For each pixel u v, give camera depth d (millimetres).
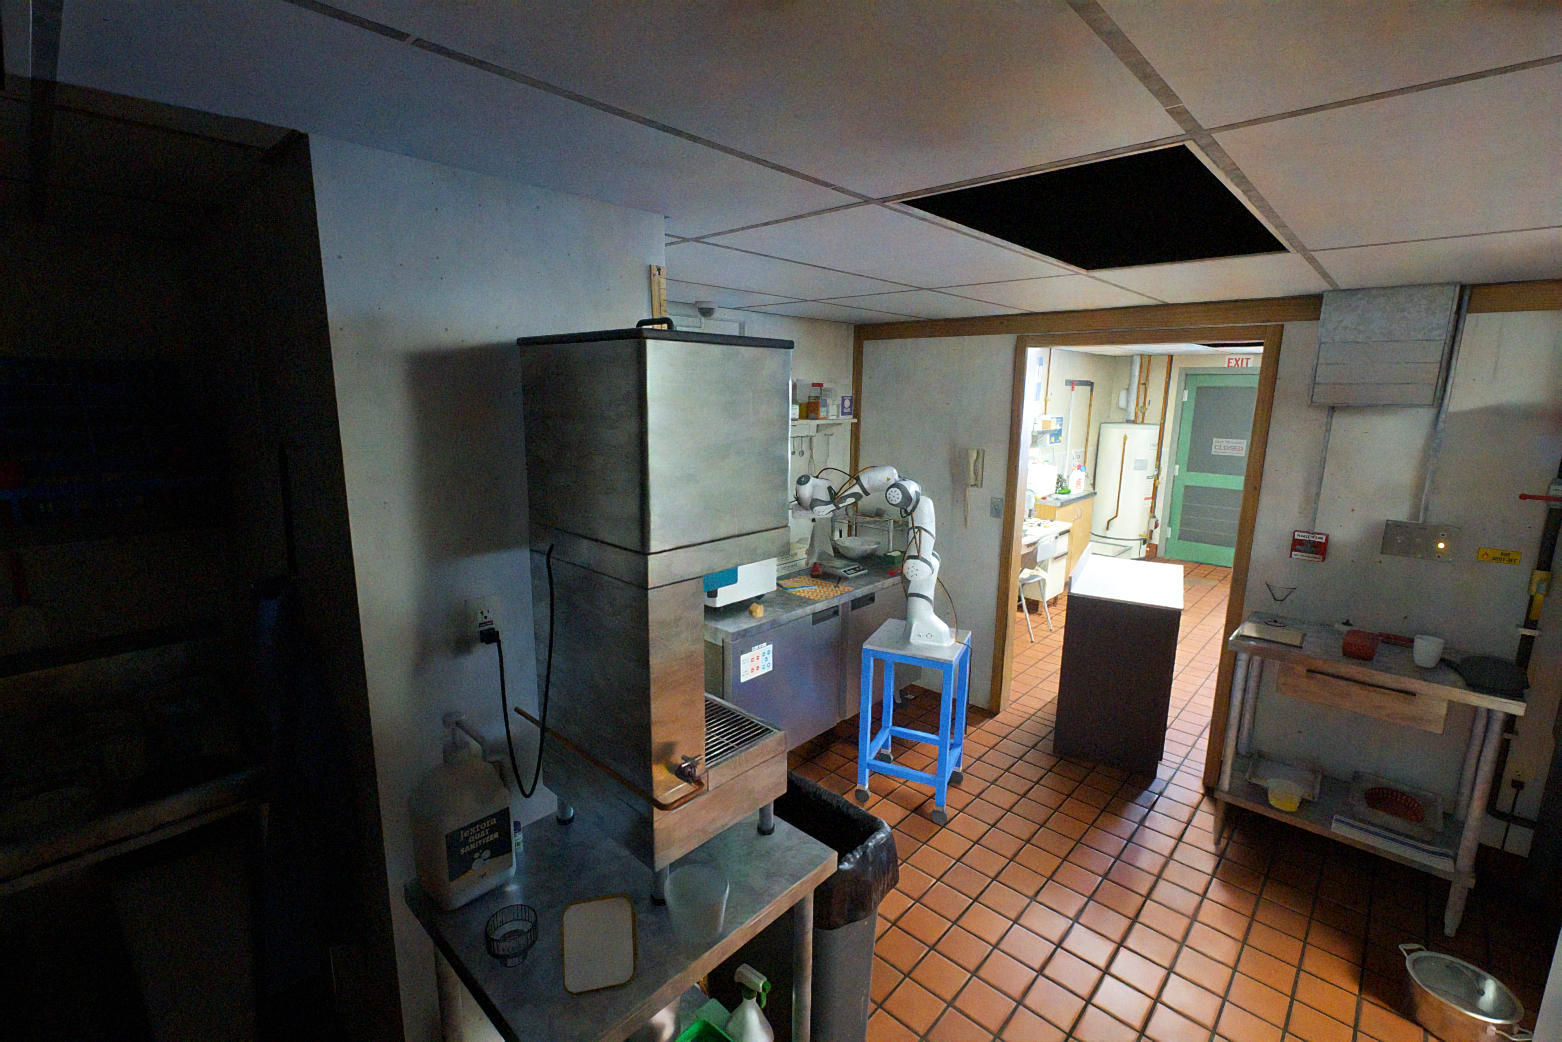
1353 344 2628
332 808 1378
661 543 1164
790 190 1396
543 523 1375
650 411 1111
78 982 1910
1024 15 733
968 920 2437
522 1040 1032
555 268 1432
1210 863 2746
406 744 1342
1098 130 1055
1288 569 2963
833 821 1838
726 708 1590
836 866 1464
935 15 732
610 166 1247
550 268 1424
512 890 1337
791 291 2836
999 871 2688
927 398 4050
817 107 974
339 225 1146
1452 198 1369
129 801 1615
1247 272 2267
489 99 964
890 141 1107
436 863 1250
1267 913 2486
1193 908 2506
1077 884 2620
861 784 3099
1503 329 2444
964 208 1539
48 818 1432
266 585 1337
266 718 1383
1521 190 1314
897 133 1071
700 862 1422
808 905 1462
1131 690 3330
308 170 1122
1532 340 2401
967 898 2542
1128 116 1000
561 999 1102
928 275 2394
